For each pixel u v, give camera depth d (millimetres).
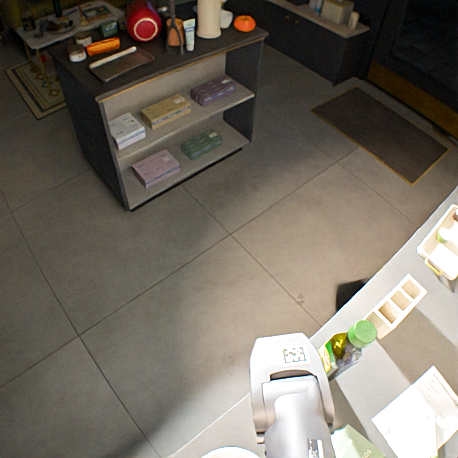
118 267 1757
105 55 1443
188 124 1726
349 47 2505
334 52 2561
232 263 1795
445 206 885
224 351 1538
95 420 1340
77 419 1336
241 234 1896
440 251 794
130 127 1609
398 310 647
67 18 2497
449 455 540
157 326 1593
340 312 709
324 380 353
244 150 2265
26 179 2076
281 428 307
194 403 1405
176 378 1462
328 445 289
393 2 2234
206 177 2120
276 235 1900
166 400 1407
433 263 770
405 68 2465
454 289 742
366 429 576
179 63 1408
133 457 1267
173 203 2000
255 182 2111
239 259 1809
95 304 1639
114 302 1650
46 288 1671
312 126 2436
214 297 1686
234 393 1434
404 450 551
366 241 1897
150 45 1495
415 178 2189
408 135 2441
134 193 1904
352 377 632
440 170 2254
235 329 1598
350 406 601
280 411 323
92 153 1836
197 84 1923
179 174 1992
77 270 1737
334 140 2362
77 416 1344
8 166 2138
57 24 2365
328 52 2604
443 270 755
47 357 1478
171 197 2024
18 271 1716
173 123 1728
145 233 1879
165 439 1315
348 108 2581
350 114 2538
